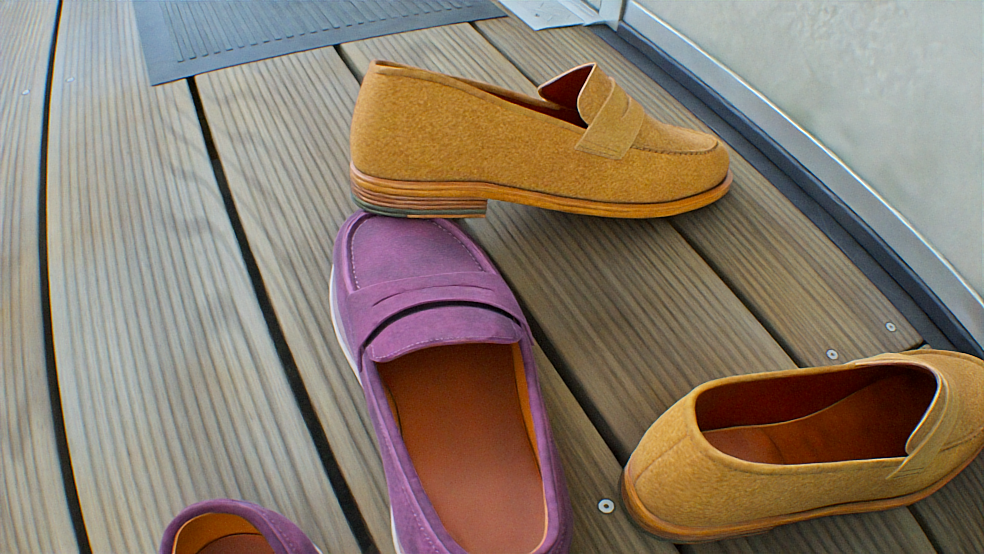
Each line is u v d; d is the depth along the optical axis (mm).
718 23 588
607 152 442
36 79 615
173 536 254
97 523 325
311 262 464
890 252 490
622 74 664
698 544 345
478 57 662
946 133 411
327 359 412
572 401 404
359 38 674
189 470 355
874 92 460
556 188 448
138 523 329
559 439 386
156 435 367
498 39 694
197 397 387
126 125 560
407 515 288
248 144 547
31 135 548
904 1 396
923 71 409
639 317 451
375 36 679
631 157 453
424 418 358
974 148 391
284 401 390
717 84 613
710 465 280
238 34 663
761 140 584
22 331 405
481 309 349
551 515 276
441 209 432
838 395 393
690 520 314
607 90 437
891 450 374
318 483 358
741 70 586
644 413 401
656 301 462
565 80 466
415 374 383
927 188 445
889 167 473
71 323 413
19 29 701
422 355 395
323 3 721
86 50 653
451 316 339
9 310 416
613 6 711
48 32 689
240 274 453
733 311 460
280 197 506
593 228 505
